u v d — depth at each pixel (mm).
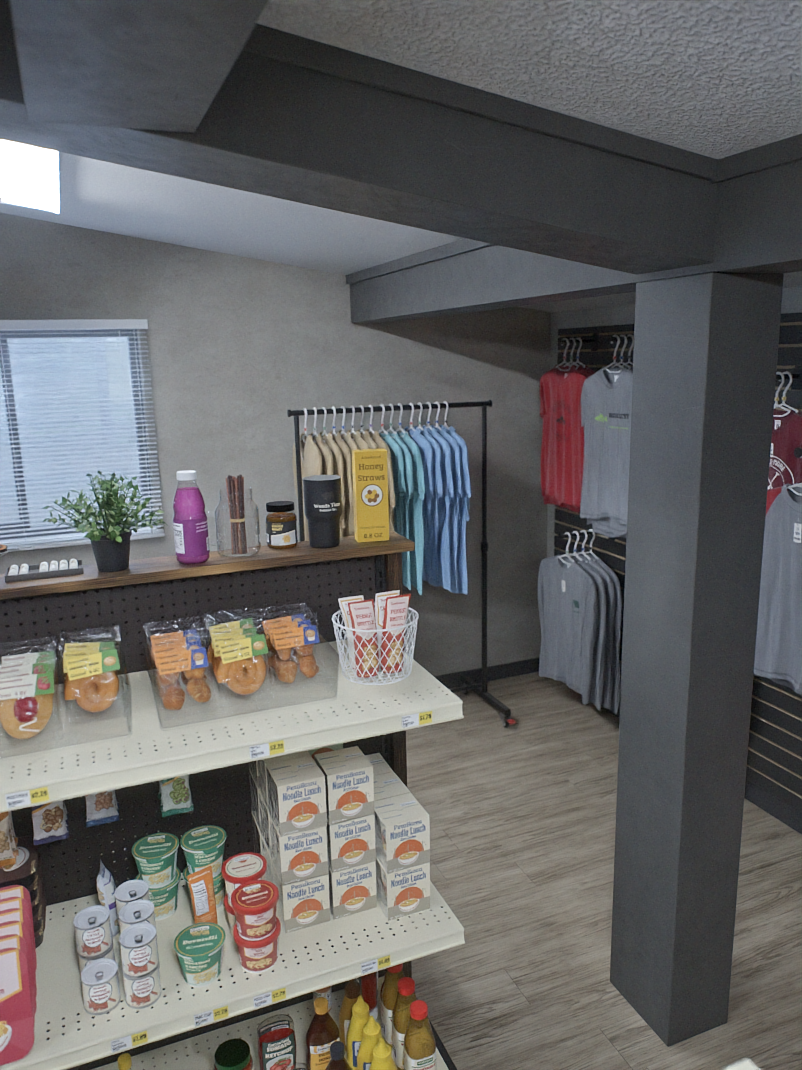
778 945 2564
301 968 1598
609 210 1641
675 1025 2192
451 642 4539
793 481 2872
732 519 1922
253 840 1964
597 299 3743
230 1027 2031
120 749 1424
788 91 1332
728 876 2157
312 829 1671
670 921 2130
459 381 4252
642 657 2126
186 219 3013
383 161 1452
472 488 4402
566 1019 2299
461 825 3257
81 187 2683
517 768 3692
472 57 1346
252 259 3744
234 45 958
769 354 1868
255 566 1789
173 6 849
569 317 4222
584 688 3915
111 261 3526
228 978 1577
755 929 2637
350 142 1424
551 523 4588
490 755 3818
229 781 1911
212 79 1073
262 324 3818
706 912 2152
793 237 1562
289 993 1571
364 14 1241
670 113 1481
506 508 4506
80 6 843
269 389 3888
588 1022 2287
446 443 3697
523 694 4489
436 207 1562
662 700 2068
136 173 2405
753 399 1876
